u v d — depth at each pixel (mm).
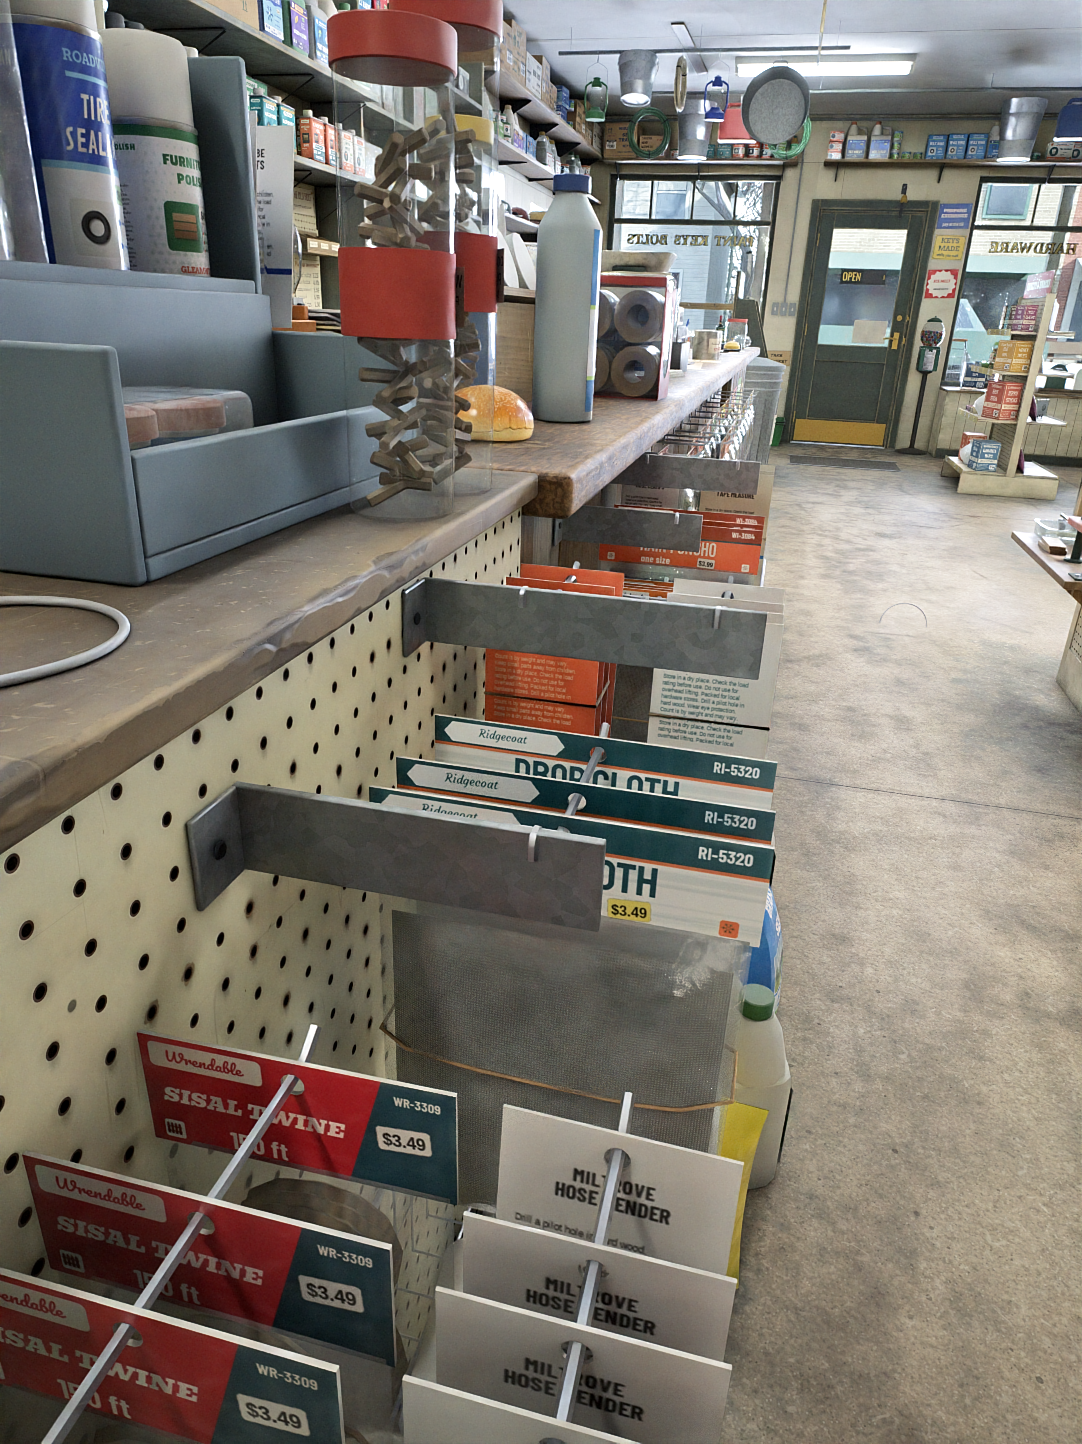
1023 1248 1201
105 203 610
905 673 3196
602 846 382
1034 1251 1198
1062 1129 1384
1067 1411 1021
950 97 7502
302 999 521
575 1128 329
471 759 562
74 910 327
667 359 1664
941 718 2836
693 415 2681
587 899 394
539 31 6197
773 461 8027
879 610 3900
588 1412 275
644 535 1116
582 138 7848
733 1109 1054
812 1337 1085
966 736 2717
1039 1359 1072
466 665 744
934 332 8470
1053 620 3859
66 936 324
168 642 385
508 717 708
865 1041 1539
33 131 577
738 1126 1046
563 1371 259
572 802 476
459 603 619
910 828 2203
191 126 689
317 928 529
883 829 2194
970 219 8321
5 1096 305
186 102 678
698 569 1174
